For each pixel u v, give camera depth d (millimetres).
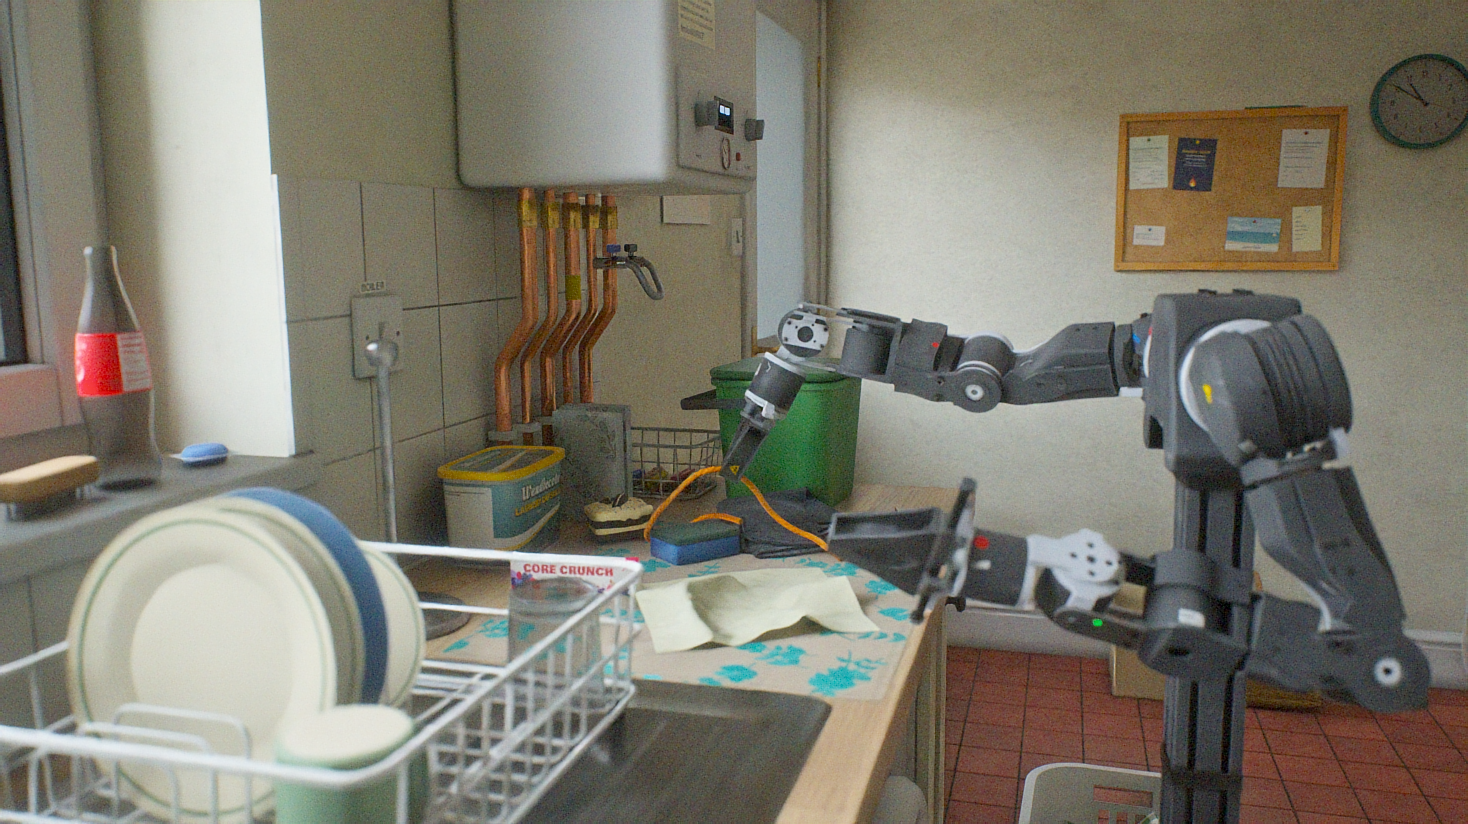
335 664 738
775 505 1536
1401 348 3259
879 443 3706
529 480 1378
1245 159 3291
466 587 1295
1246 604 869
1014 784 2768
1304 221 3271
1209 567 887
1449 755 2901
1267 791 2722
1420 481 3293
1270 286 3329
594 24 1376
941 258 3572
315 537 734
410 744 603
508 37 1408
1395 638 833
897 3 3502
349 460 1251
